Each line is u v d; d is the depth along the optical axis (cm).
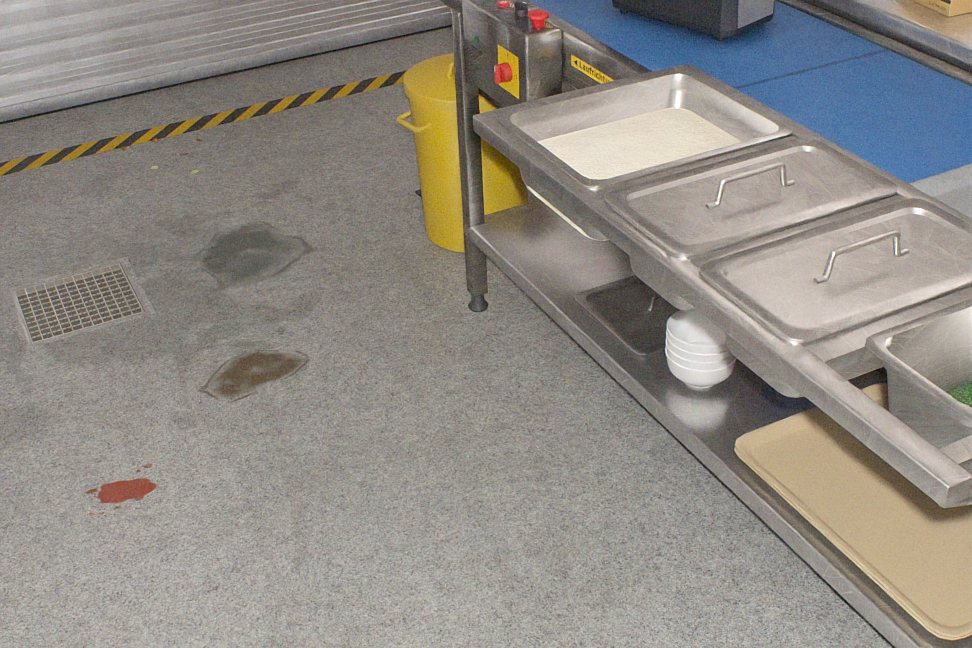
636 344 244.4
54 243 340.3
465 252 295.2
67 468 257.4
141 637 216.9
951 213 143.0
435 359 285.3
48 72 411.3
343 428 265.0
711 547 229.8
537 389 273.8
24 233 346.1
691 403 227.8
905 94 189.4
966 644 176.9
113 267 329.0
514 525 237.2
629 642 211.3
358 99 416.2
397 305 305.6
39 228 348.2
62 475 255.6
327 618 219.0
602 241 279.8
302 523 240.2
